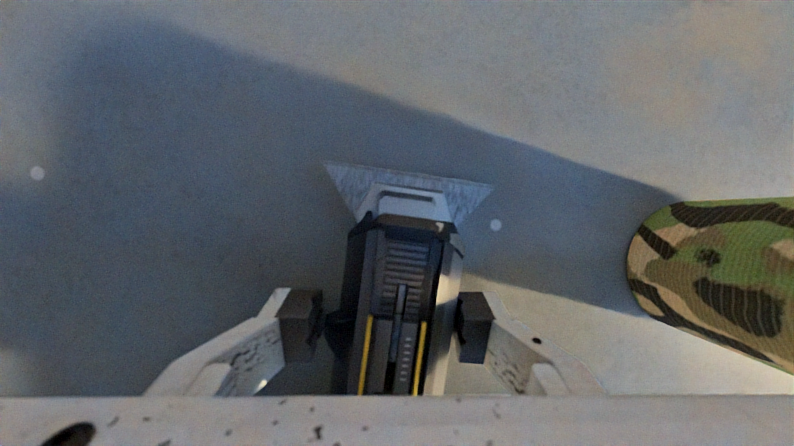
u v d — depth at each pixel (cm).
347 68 10.5
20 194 10.1
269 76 10.4
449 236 8.5
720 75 11.2
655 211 11.3
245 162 10.4
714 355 11.6
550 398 5.3
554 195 11.0
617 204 11.2
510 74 10.8
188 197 10.4
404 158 10.7
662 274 9.7
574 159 11.0
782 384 11.8
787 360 7.1
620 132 11.1
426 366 8.5
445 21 10.6
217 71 10.3
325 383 10.8
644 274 10.4
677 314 9.6
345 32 10.5
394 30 10.5
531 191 11.0
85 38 10.0
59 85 10.0
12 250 10.1
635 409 5.1
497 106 10.8
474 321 8.5
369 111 10.6
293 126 10.5
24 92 10.0
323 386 10.8
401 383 8.2
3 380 10.2
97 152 10.2
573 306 11.2
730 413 5.1
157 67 10.2
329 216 10.6
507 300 11.1
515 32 10.8
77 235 10.2
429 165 10.8
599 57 11.0
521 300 11.1
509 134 10.9
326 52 10.4
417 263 8.0
